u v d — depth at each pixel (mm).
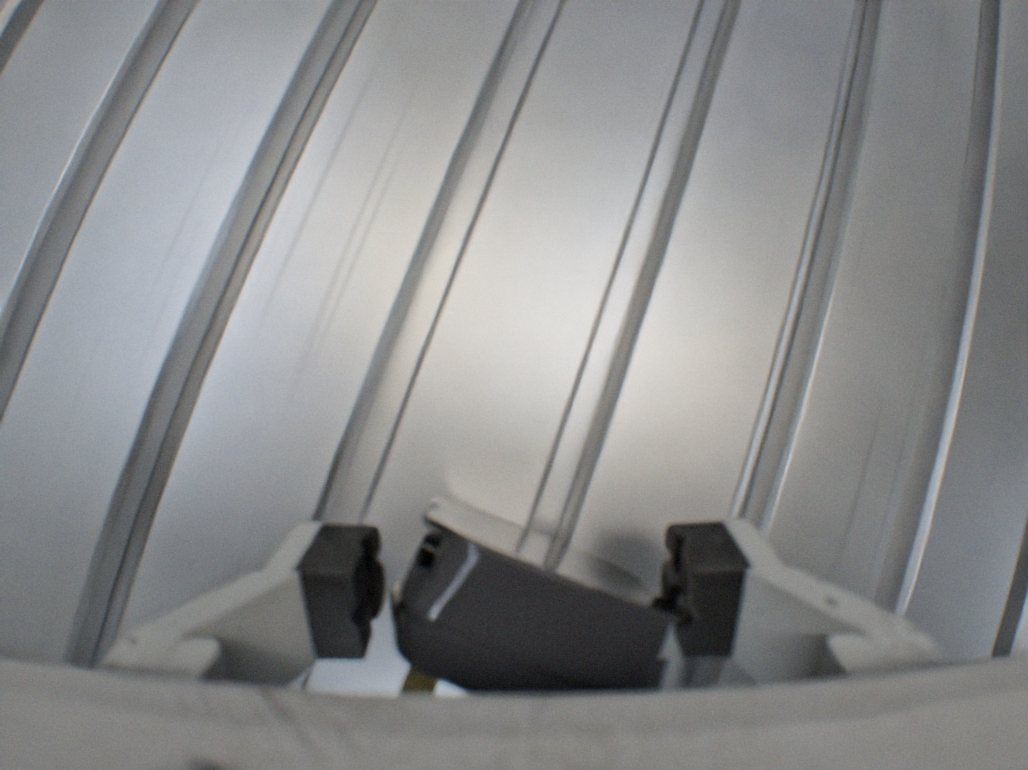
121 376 117
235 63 127
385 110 129
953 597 129
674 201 135
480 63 132
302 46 129
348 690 114
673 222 133
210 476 116
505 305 126
